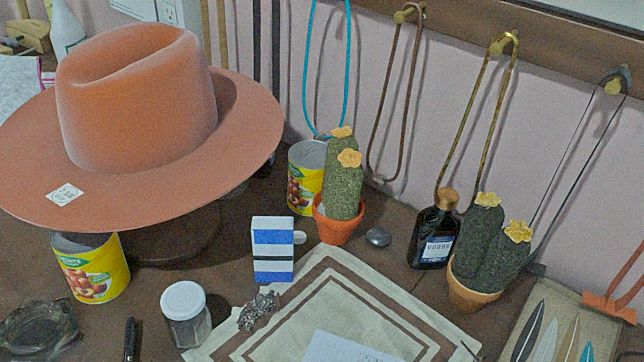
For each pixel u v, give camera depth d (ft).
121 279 2.092
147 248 2.269
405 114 2.200
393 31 2.220
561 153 2.033
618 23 1.612
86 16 3.793
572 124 1.944
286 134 3.054
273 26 2.395
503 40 1.728
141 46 1.933
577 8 1.662
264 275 2.190
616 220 2.036
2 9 4.681
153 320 2.033
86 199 1.711
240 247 2.378
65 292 2.106
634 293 1.955
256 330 2.016
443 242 2.211
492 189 2.334
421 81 2.266
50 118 2.071
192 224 2.399
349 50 2.214
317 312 2.119
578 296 2.221
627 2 1.566
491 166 2.272
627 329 2.169
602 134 1.753
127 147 1.767
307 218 2.566
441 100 2.253
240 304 2.125
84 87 1.652
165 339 1.970
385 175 2.716
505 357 2.004
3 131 1.974
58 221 1.621
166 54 1.809
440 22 1.988
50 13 3.880
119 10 3.432
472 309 2.132
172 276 2.214
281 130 2.114
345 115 2.667
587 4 1.638
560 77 1.879
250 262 2.310
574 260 2.259
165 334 1.987
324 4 2.374
